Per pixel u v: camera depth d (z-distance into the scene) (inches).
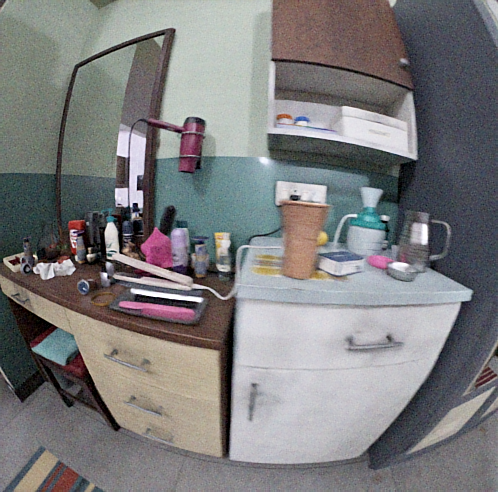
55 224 33.19
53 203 31.88
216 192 29.09
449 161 13.99
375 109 22.86
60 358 17.86
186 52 23.95
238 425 16.93
